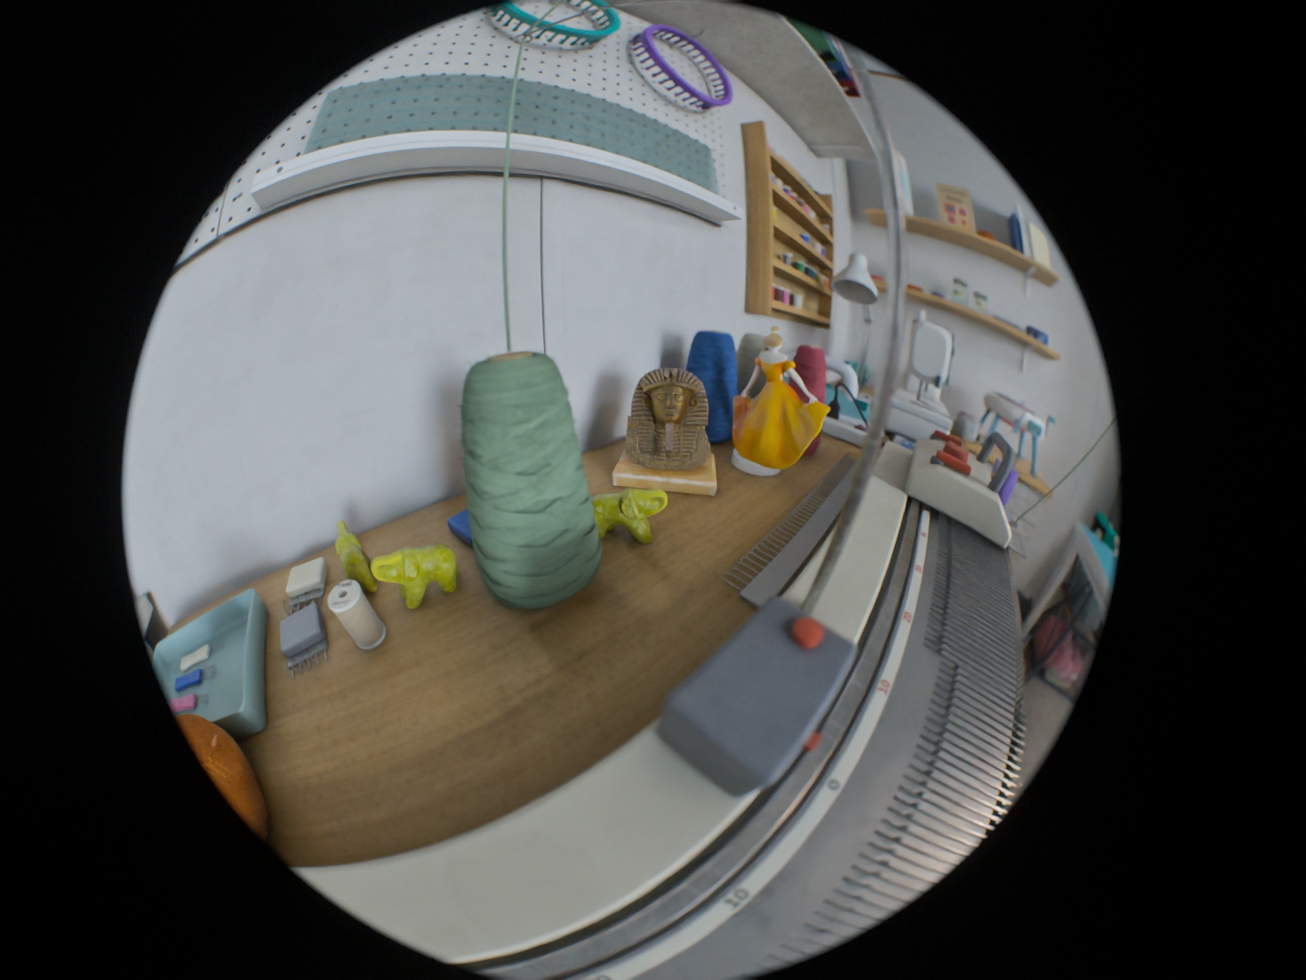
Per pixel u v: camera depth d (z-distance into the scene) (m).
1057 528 0.474
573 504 0.209
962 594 0.156
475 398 0.165
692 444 0.385
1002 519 0.174
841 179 0.731
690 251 0.466
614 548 0.293
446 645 0.195
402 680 0.164
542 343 0.386
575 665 0.191
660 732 0.106
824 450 0.495
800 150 0.516
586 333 0.420
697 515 0.336
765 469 0.406
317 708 0.123
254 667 0.111
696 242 0.465
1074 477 0.358
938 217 0.552
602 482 0.396
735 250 0.531
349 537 0.224
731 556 0.280
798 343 0.852
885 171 0.051
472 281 0.295
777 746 0.072
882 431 0.106
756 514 0.336
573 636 0.211
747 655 0.104
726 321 0.597
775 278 0.637
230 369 0.138
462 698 0.162
